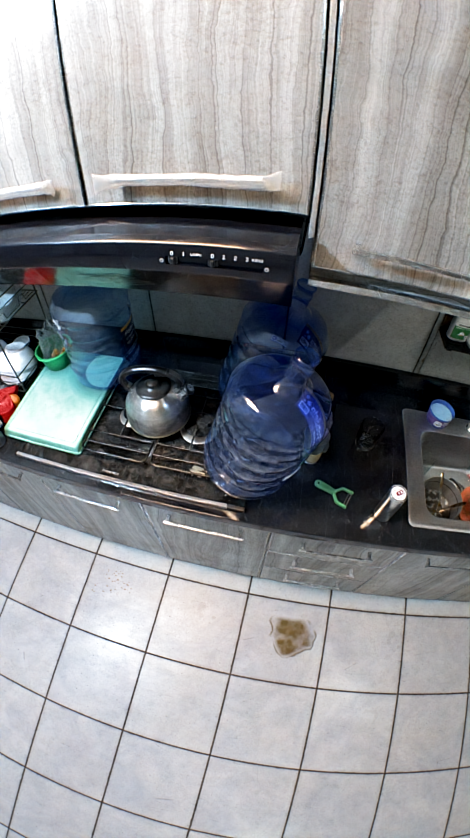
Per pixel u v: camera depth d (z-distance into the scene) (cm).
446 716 116.4
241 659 143.1
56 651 141.0
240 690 133.9
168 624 153.2
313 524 103.5
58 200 67.5
